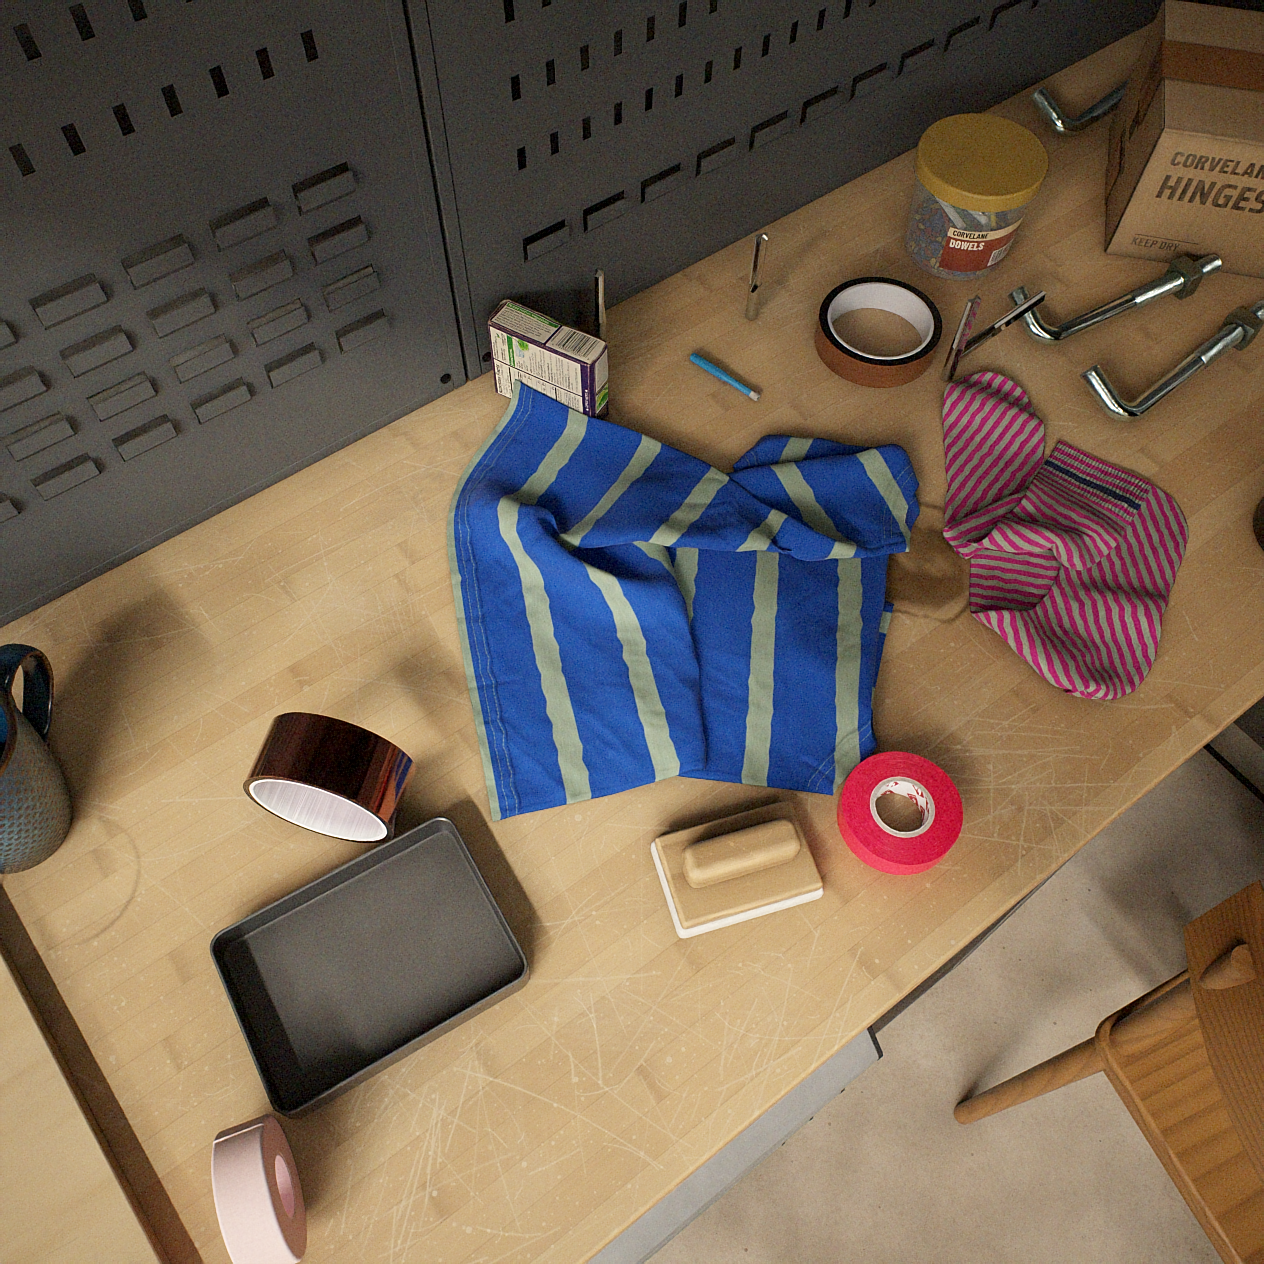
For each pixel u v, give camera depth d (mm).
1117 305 894
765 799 700
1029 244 953
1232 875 1660
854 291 893
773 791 703
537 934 657
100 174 577
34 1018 617
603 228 836
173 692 734
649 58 746
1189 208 894
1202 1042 1106
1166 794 1723
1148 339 899
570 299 871
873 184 989
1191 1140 1061
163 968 646
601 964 649
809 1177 1454
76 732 719
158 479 746
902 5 863
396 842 665
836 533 790
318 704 730
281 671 742
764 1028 632
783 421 853
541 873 675
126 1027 629
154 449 726
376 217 702
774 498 806
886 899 669
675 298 917
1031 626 743
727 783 705
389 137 667
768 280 928
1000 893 672
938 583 780
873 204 976
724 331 899
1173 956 1600
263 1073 599
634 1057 624
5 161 544
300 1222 565
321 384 775
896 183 990
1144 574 784
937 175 859
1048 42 1022
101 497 728
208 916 661
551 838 686
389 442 840
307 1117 607
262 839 685
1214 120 849
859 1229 1425
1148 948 1606
